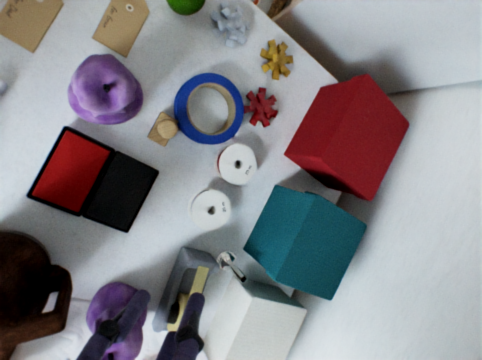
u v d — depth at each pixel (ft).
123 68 0.985
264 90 1.581
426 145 1.697
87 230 1.331
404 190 1.689
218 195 1.514
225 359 1.441
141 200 1.410
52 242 1.273
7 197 1.171
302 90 1.736
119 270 1.425
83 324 1.385
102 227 1.359
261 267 1.809
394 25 1.481
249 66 1.561
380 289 1.539
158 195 1.454
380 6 1.413
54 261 1.288
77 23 1.184
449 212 1.422
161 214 1.476
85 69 0.926
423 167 1.651
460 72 1.555
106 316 1.201
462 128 1.556
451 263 1.314
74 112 1.233
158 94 1.377
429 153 1.658
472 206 1.346
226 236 1.663
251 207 1.707
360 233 1.568
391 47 1.641
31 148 1.183
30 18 1.104
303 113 1.766
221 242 1.655
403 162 1.780
